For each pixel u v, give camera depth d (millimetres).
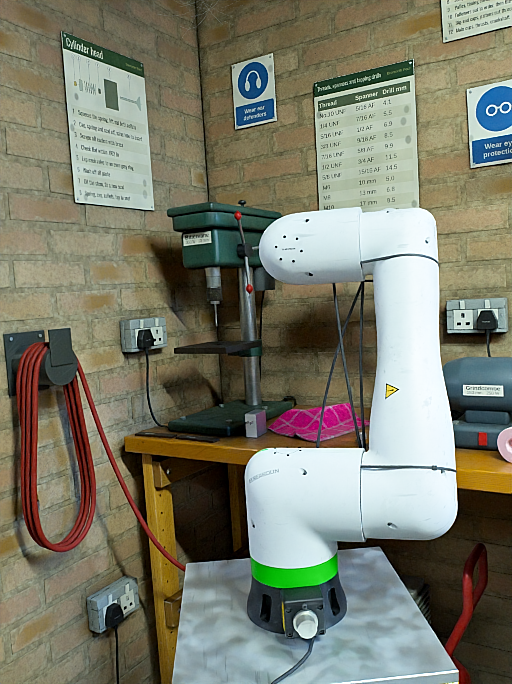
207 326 2000
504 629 1644
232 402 1862
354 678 768
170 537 1662
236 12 1890
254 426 1506
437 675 767
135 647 1693
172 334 1852
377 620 900
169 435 1572
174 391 1853
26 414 1307
